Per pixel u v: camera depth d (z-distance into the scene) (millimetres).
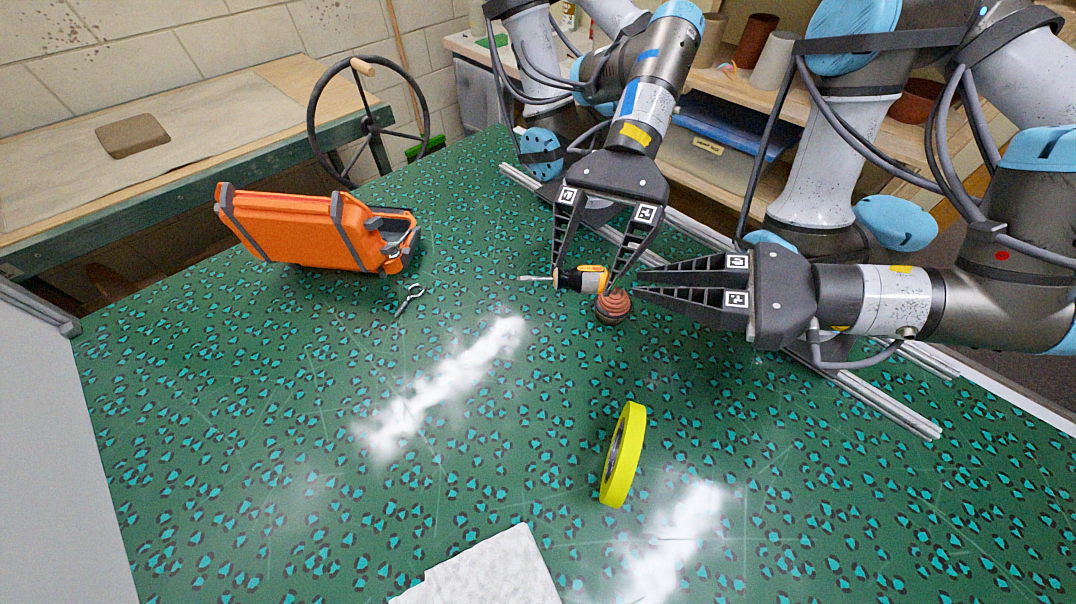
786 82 376
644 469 481
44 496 386
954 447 500
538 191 795
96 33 1108
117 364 568
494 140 970
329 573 413
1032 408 538
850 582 411
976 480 475
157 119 1111
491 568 404
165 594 400
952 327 272
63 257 846
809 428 515
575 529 440
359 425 514
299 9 1419
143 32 1173
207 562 418
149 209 910
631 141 382
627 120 386
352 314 628
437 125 2169
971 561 423
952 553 427
